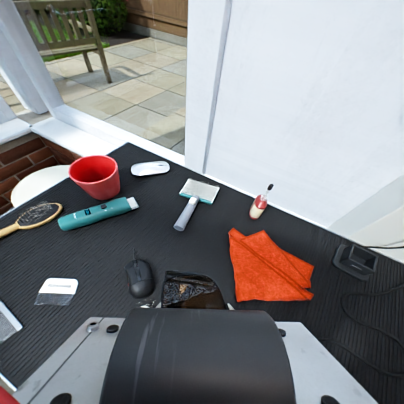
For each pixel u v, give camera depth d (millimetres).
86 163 524
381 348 390
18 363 332
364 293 448
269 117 534
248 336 83
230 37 446
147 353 76
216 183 625
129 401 68
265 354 78
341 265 478
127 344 78
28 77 998
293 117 504
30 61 869
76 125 1042
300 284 439
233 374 73
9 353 339
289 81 452
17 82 978
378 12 323
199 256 474
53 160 1229
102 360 90
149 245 479
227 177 788
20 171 1110
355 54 370
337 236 541
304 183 632
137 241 482
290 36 396
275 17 387
